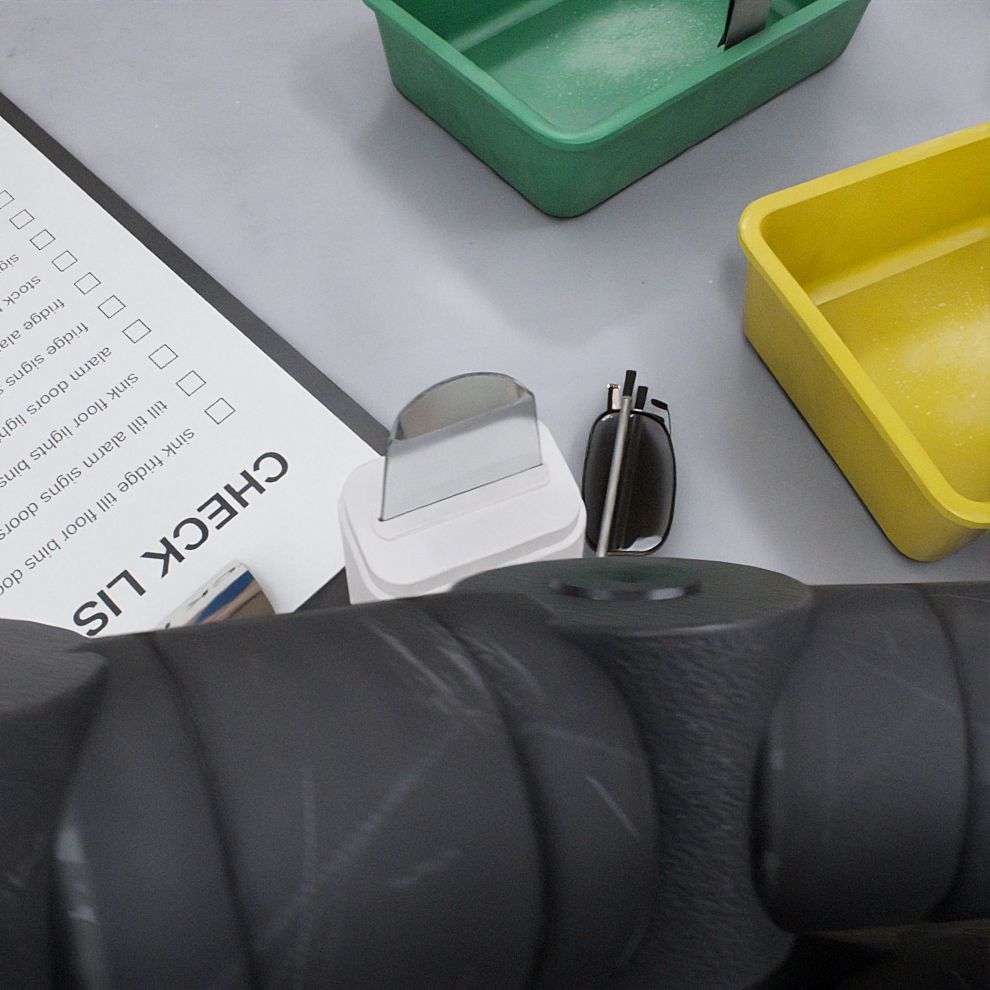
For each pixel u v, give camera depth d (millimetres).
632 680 53
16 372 357
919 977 69
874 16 462
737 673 54
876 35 455
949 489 285
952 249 389
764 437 353
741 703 54
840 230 357
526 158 373
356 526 184
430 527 184
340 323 372
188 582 321
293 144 414
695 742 54
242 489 336
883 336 368
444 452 172
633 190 404
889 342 367
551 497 187
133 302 371
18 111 421
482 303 377
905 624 58
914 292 378
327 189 402
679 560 71
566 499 187
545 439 192
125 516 331
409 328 372
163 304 370
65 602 317
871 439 312
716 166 411
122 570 322
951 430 350
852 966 74
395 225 394
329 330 371
